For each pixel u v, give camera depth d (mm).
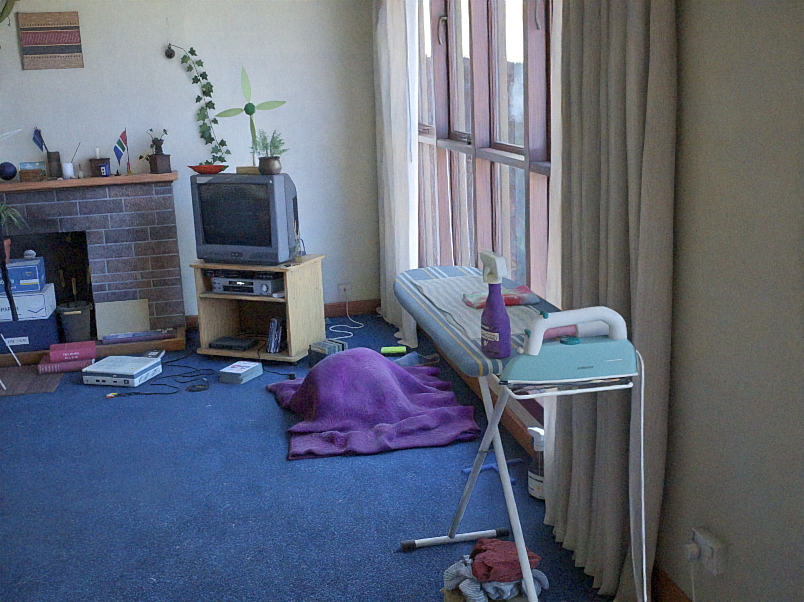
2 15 5410
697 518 2509
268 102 4947
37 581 3017
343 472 3744
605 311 1979
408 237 5269
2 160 5595
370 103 5941
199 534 3283
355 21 5818
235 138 5827
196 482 3711
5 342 5324
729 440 2313
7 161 5602
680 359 2526
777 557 2150
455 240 5123
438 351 5300
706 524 2464
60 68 5518
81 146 5664
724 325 2290
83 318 5567
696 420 2468
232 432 4222
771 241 2066
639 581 2629
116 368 4962
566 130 2824
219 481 3711
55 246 5875
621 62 2439
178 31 5633
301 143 5910
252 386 4843
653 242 2427
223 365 5223
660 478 2599
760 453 2182
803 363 1990
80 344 5337
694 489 2512
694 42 2314
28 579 3032
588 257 2745
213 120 5752
